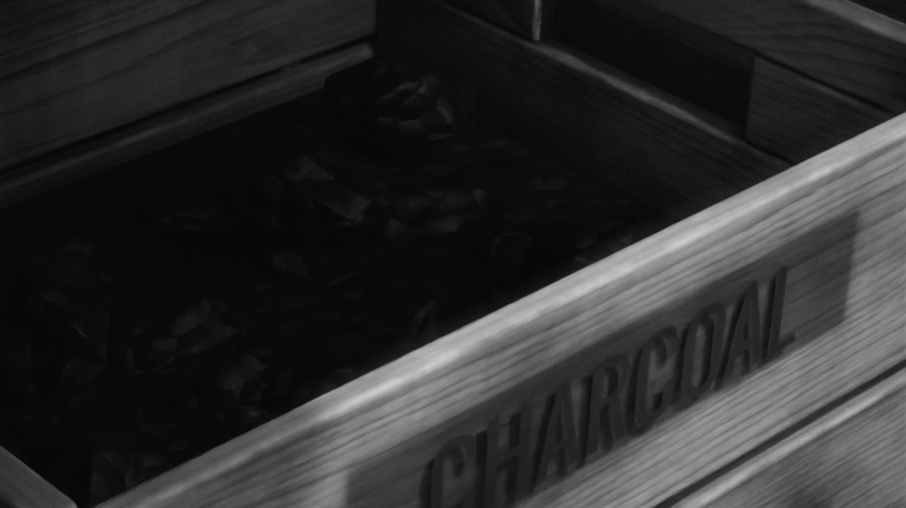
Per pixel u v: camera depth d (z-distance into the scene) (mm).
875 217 693
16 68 815
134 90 858
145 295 787
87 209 835
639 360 634
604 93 849
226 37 880
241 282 796
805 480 726
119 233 821
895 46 743
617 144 854
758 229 650
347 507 568
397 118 836
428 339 759
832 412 729
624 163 854
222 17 874
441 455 584
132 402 732
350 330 772
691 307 642
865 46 752
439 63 913
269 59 901
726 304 654
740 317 658
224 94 901
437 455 583
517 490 614
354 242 822
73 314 700
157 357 747
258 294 790
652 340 631
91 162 859
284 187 775
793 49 775
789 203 656
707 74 938
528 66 875
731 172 816
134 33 847
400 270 806
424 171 868
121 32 842
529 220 839
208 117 891
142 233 822
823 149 780
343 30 923
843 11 756
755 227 648
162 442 698
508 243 803
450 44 904
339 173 781
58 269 719
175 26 860
